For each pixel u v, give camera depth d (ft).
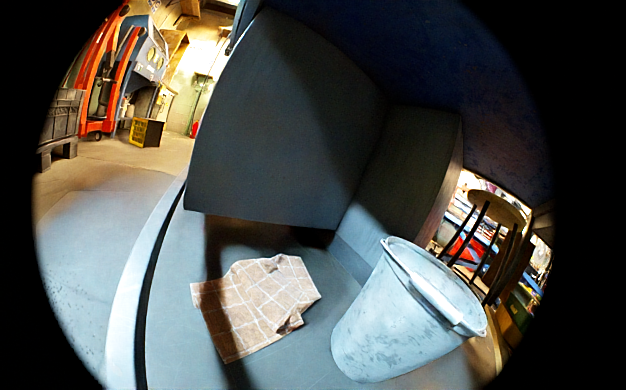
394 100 1.445
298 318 0.923
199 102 7.756
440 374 0.408
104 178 1.108
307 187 1.555
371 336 0.542
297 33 0.789
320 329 0.943
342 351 0.668
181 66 5.807
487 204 0.812
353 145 1.567
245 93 0.929
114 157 1.682
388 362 0.418
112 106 1.613
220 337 0.630
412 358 0.342
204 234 1.431
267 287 1.069
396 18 0.362
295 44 0.845
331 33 0.806
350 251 1.857
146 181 1.686
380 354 0.461
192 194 1.091
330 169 1.578
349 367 0.578
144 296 0.299
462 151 1.217
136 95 4.098
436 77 0.657
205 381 0.350
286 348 0.727
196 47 5.508
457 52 0.283
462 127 0.933
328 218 1.900
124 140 2.732
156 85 3.848
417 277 0.393
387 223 1.481
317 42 0.885
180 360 0.386
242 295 0.966
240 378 0.448
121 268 0.587
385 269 0.657
